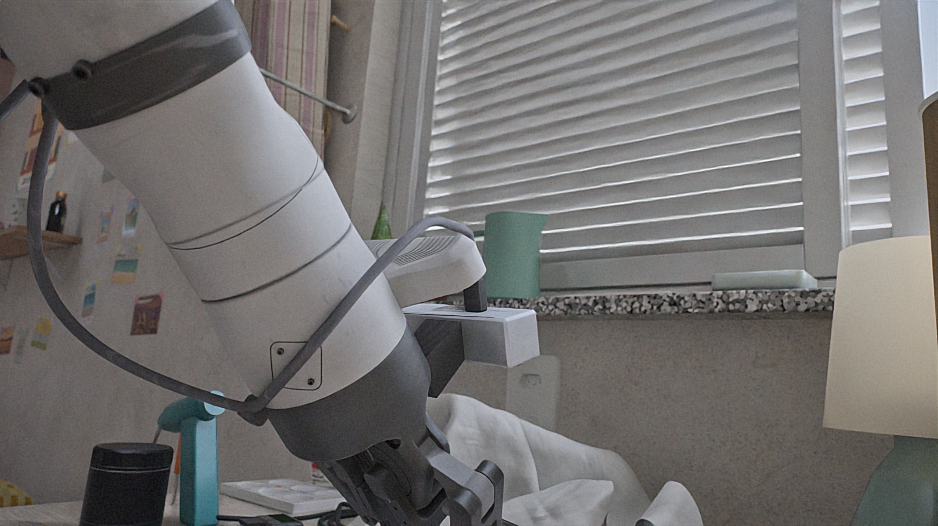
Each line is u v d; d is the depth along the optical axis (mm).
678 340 724
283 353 246
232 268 235
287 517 548
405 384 273
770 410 650
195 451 602
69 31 189
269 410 266
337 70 1272
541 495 489
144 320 1600
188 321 1458
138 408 1530
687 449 694
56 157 2322
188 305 1472
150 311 1589
